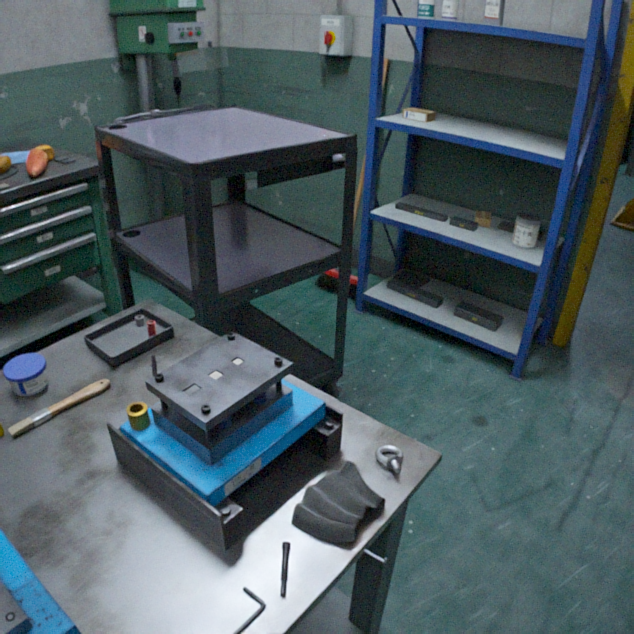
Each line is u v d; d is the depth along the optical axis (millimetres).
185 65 2946
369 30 2431
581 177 2069
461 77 2258
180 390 716
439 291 2690
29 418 876
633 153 5388
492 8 1800
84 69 2473
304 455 855
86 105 2566
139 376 1014
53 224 1924
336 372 1994
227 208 2067
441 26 1824
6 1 2020
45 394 954
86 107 2571
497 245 2145
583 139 2039
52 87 2379
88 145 2669
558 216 1865
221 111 1855
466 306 2472
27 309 2279
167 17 2195
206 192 1277
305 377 1943
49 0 2173
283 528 732
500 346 2280
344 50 2496
